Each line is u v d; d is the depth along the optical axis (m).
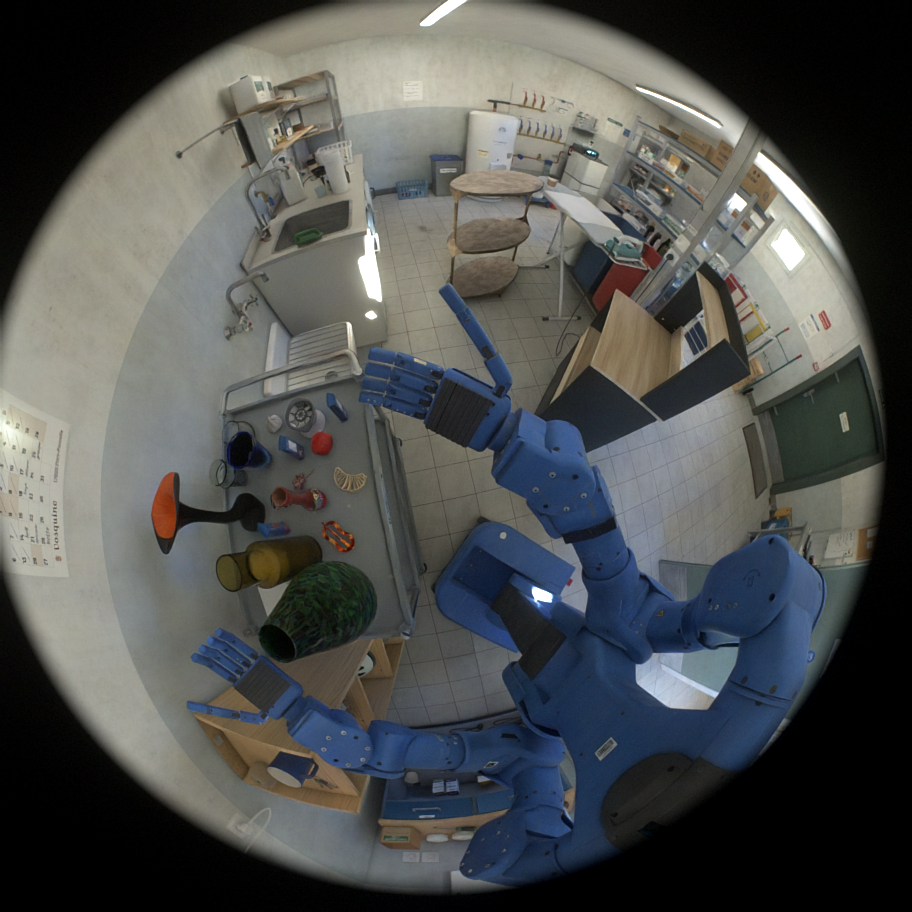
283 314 1.262
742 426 1.633
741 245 0.527
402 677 1.212
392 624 0.566
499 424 0.294
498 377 0.266
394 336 1.794
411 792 0.558
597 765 0.084
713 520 1.402
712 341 0.411
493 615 0.766
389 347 1.769
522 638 0.506
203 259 0.575
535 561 1.063
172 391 0.509
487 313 1.851
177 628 0.320
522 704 0.315
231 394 0.827
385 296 1.902
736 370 0.362
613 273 1.408
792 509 0.955
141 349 0.370
